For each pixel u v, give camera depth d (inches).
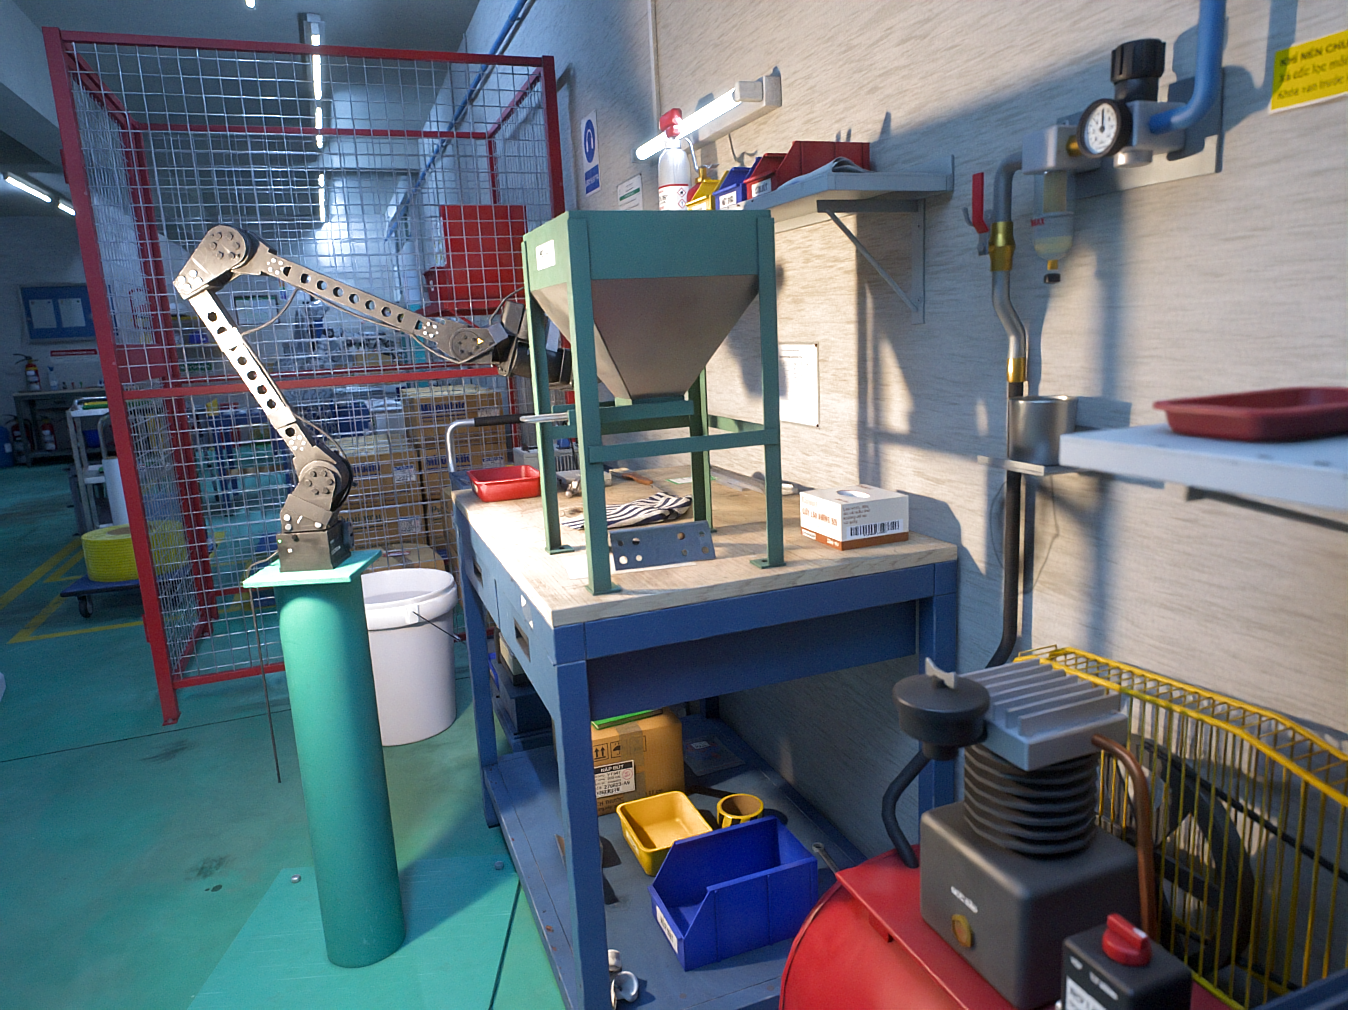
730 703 87.43
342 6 159.29
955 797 54.76
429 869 75.72
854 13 54.96
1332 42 29.85
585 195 112.28
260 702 114.37
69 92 95.89
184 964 66.28
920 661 52.99
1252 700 35.51
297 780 93.39
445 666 102.13
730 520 60.21
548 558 52.60
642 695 47.20
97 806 90.14
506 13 141.75
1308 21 30.59
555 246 44.31
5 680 126.89
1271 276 32.81
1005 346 46.12
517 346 59.27
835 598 48.51
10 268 376.16
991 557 49.06
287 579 57.83
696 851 59.71
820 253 61.97
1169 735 34.32
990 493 48.52
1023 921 31.73
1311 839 33.91
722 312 46.09
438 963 64.29
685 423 56.60
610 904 60.70
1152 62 34.06
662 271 43.46
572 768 44.54
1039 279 43.40
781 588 47.19
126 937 69.68
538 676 49.35
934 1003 36.00
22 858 81.45
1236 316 34.25
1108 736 32.54
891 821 43.03
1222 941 33.98
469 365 158.44
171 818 87.09
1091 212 40.04
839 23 56.58
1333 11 29.82
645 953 55.78
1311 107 30.82
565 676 43.59
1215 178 34.39
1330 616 32.26
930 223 50.56
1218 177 34.27
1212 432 23.12
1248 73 32.72
